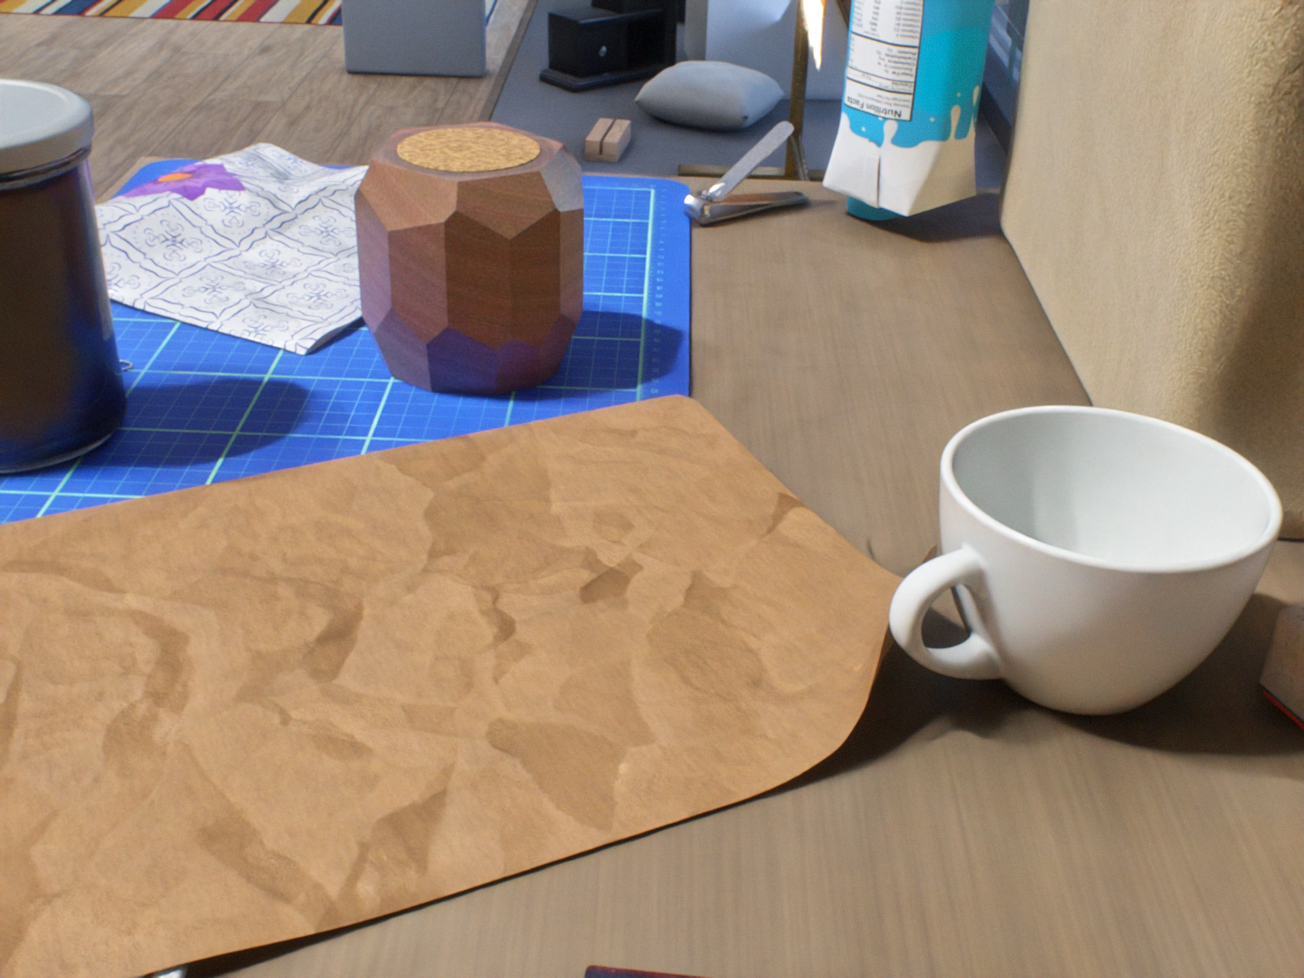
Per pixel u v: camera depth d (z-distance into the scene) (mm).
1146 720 448
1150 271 545
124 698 438
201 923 358
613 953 363
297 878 377
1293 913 382
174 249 704
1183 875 393
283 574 493
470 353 596
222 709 435
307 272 706
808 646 472
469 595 486
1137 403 563
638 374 634
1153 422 472
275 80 4338
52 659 451
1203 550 465
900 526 540
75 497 532
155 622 467
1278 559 529
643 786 413
